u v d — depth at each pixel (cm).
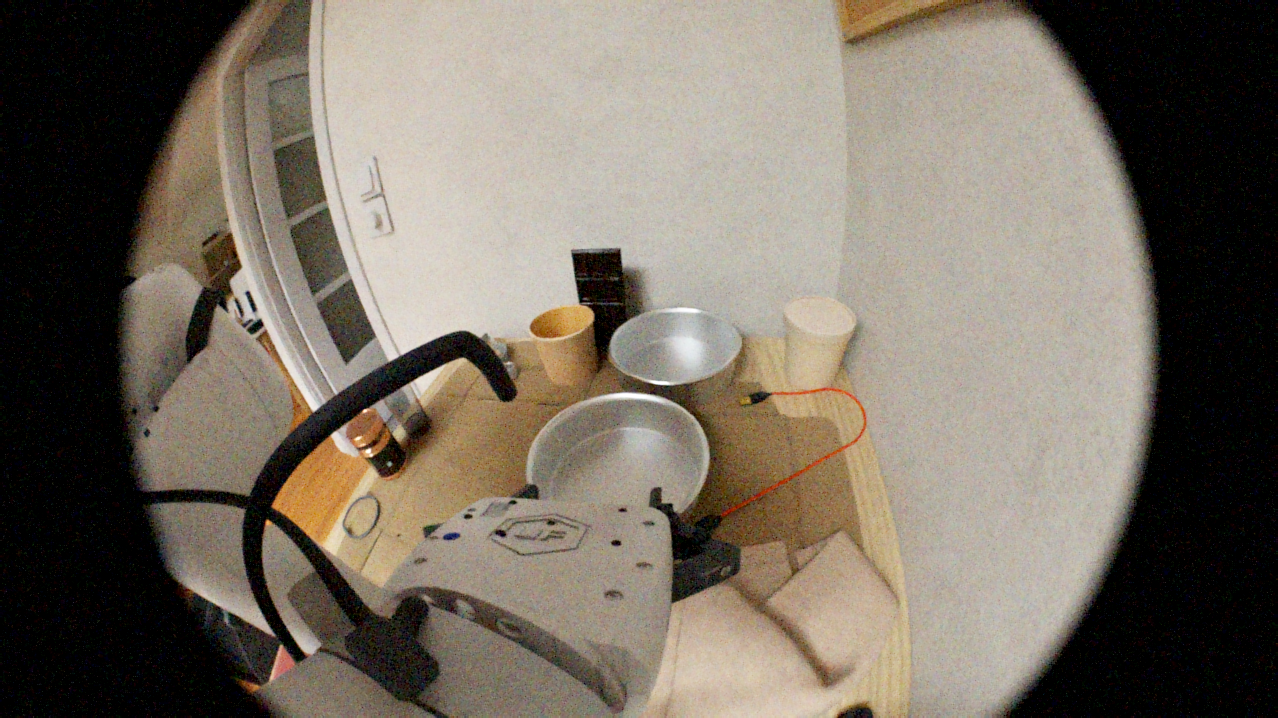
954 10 6.9
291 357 101.3
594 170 47.9
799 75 34.0
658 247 53.6
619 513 14.6
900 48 16.9
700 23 32.1
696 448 35.9
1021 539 8.5
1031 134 6.7
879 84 23.9
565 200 51.3
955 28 8.2
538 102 42.2
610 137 44.5
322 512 106.0
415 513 34.2
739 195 46.6
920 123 19.4
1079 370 6.3
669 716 14.8
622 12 32.3
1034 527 7.7
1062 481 6.4
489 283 62.5
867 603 18.8
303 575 9.6
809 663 15.9
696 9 30.7
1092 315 5.2
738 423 42.2
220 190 142.5
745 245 50.9
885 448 32.7
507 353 58.8
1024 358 11.7
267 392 11.7
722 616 21.5
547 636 5.9
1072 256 6.3
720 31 32.4
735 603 22.1
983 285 16.1
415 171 50.4
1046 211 7.8
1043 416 9.3
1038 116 5.4
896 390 31.4
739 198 46.9
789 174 43.1
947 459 20.1
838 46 29.3
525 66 38.6
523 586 8.2
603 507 15.3
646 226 51.9
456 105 42.7
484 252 58.7
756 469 36.2
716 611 22.1
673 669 18.7
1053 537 5.6
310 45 27.9
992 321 15.3
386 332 74.6
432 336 73.5
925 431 24.5
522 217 53.9
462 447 43.3
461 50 36.5
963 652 8.4
